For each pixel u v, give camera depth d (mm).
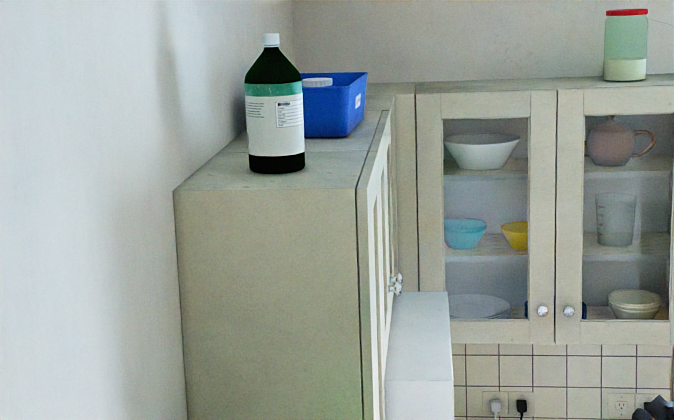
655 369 3371
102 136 1350
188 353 1757
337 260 1699
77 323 1249
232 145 2134
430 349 2287
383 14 3201
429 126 2942
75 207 1246
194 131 1865
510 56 3197
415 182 2978
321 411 1760
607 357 3376
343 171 1811
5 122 1053
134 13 1508
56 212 1185
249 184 1726
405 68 3231
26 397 1098
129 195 1463
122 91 1440
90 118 1306
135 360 1484
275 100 1771
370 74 3244
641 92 2875
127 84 1464
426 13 3189
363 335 1726
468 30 3190
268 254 1707
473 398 3445
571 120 2906
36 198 1128
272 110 1774
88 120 1298
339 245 1693
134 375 1479
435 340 2342
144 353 1529
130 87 1478
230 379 1761
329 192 1675
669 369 3367
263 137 1788
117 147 1412
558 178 2945
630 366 3376
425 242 3018
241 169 1863
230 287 1725
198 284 1728
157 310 1601
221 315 1737
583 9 3150
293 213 1688
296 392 1756
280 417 1768
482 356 3411
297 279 1712
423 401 2129
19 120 1087
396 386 2126
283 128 1784
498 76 3213
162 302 1631
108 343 1364
